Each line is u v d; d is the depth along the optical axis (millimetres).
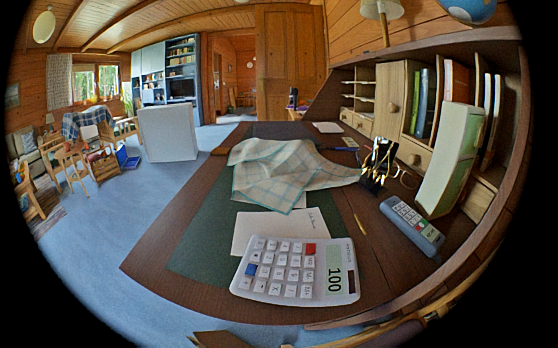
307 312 63
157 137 1721
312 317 55
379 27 635
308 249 144
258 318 59
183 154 1885
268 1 2121
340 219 206
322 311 61
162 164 1714
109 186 996
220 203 260
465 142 93
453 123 117
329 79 858
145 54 3223
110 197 852
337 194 274
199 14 2251
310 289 87
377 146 263
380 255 115
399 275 68
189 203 249
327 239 156
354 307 53
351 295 65
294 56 1684
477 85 91
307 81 1736
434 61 252
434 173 149
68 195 486
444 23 215
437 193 127
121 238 510
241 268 123
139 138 2265
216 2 1998
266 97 1812
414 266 67
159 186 1259
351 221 197
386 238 139
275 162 406
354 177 306
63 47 911
